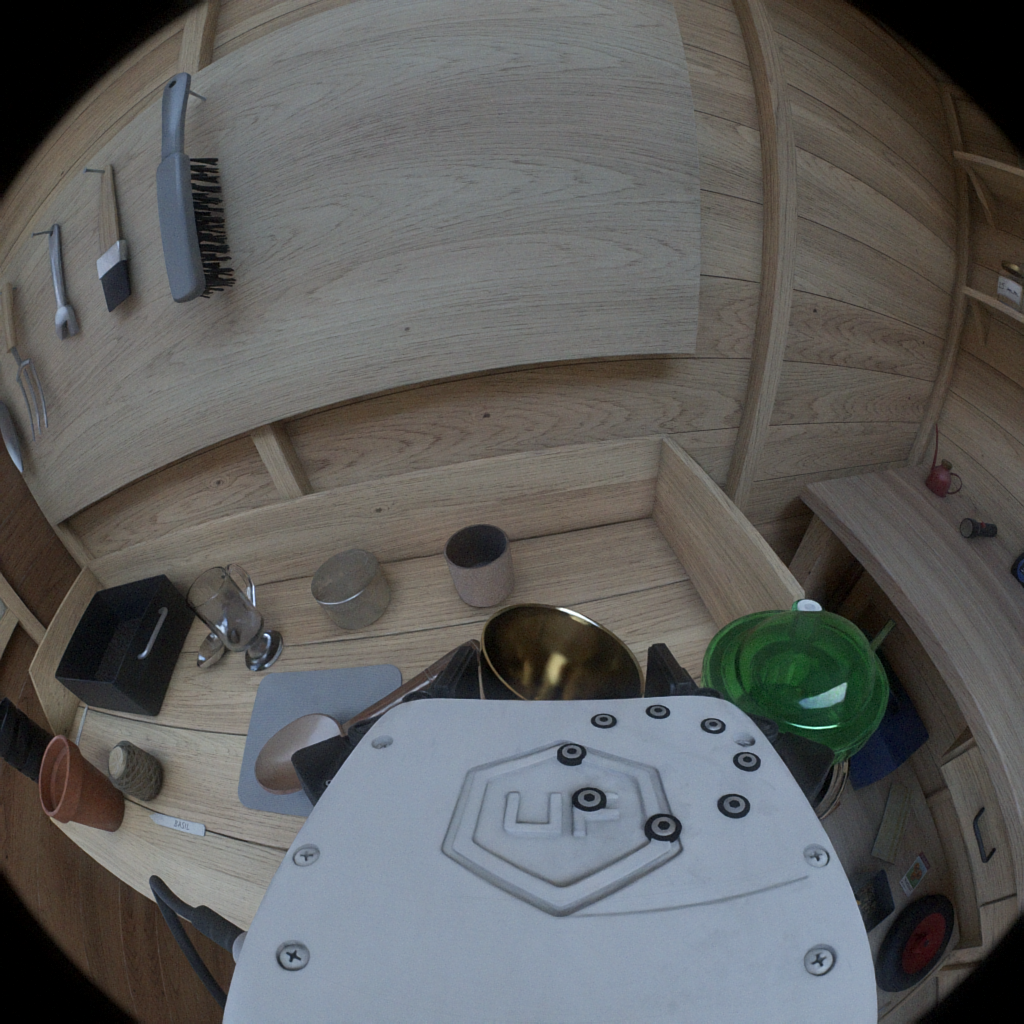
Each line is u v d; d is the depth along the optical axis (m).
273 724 0.344
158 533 0.474
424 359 0.361
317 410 0.421
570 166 0.243
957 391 0.442
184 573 0.487
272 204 0.211
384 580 0.482
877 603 0.847
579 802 0.053
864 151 0.186
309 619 0.471
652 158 0.236
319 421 0.431
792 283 0.346
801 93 0.147
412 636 0.441
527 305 0.340
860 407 0.530
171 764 0.281
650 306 0.353
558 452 0.469
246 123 0.131
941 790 0.426
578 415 0.490
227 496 0.467
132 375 0.264
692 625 0.412
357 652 0.426
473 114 0.194
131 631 0.450
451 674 0.131
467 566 0.495
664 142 0.221
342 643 0.437
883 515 0.481
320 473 0.480
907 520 0.462
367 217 0.250
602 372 0.453
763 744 0.063
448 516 0.509
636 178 0.253
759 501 0.656
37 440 0.228
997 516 0.383
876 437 0.587
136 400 0.286
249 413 0.352
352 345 0.335
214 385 0.317
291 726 0.314
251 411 0.351
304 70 0.107
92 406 0.258
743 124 0.215
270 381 0.336
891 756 0.501
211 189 0.159
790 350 0.448
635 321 0.363
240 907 0.168
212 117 0.104
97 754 0.249
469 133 0.208
